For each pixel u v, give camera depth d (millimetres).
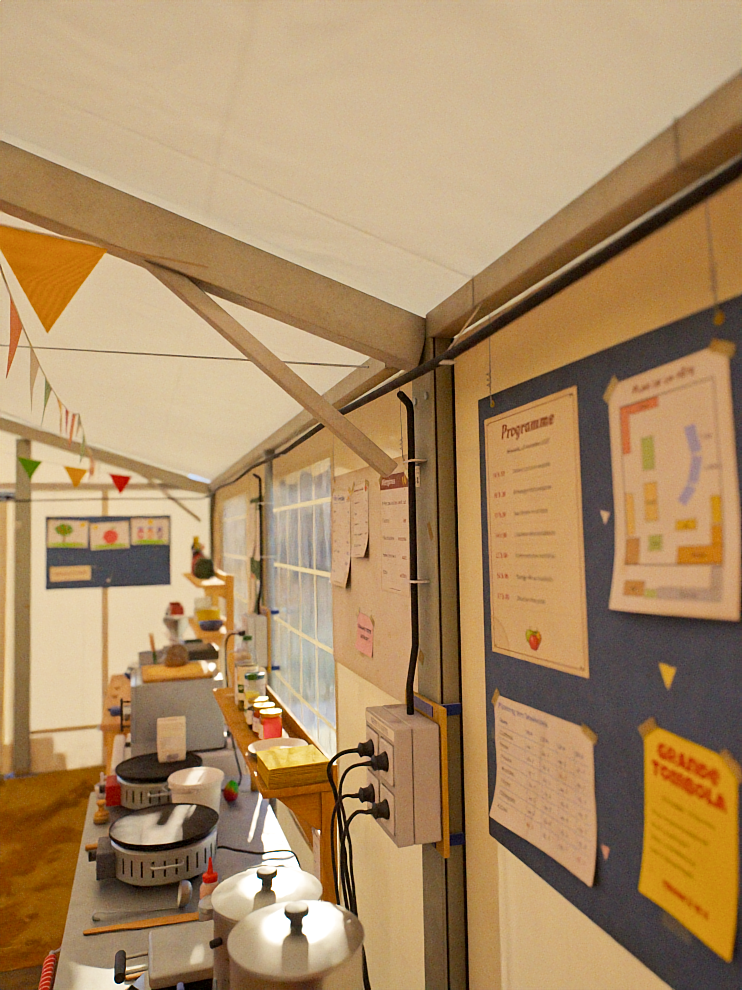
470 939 1440
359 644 2092
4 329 2733
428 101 914
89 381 3233
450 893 1447
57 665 5876
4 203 1294
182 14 878
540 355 1192
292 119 1027
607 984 1036
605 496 996
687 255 873
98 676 5967
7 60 1082
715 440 805
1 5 958
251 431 3405
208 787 2690
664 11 703
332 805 1917
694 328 836
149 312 2067
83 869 2413
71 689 5898
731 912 782
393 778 1394
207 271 1390
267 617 3318
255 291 1416
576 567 1062
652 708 906
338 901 1478
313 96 965
